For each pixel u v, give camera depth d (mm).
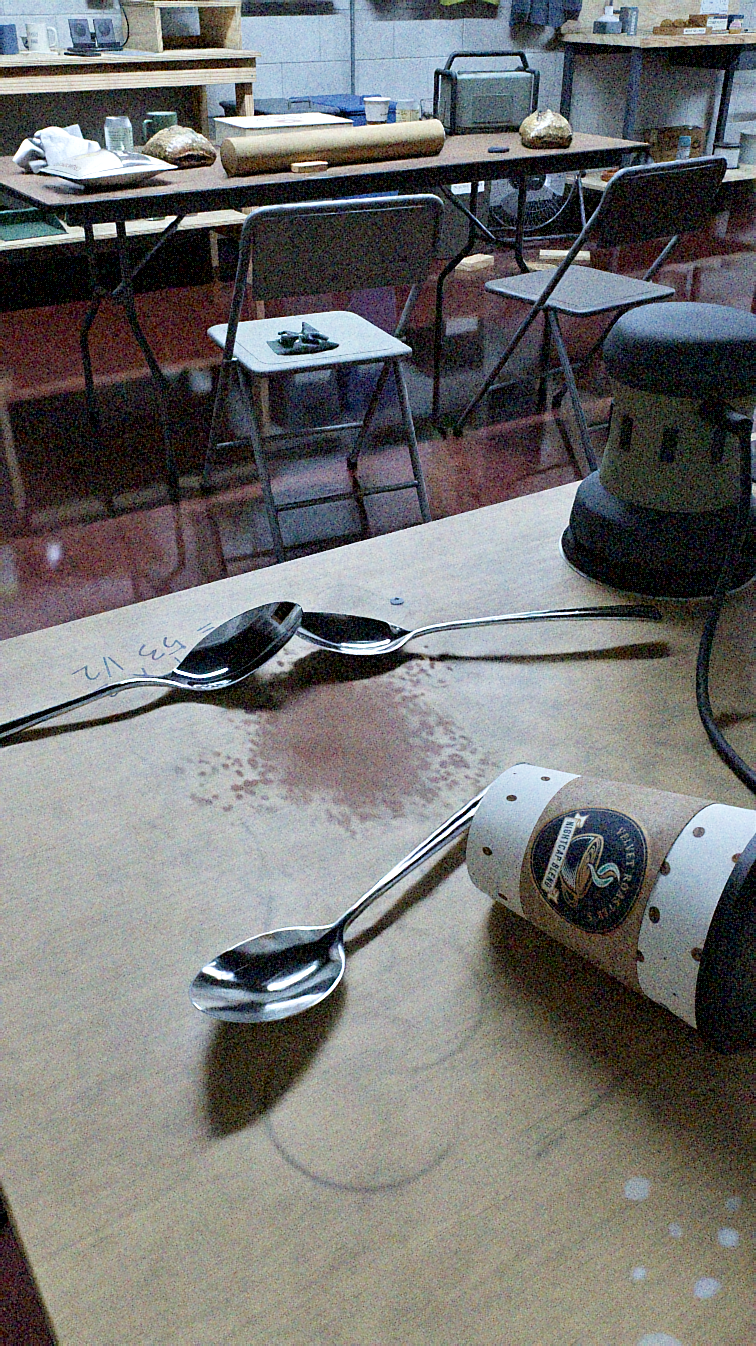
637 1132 343
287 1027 377
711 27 5445
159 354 3911
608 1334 292
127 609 623
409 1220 319
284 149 2696
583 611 588
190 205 2579
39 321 4274
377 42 5093
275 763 502
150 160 2529
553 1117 348
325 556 680
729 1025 335
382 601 631
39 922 418
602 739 519
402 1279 305
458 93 3289
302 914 422
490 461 3066
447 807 476
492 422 3331
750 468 547
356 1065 364
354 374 3723
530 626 608
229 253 5176
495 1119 347
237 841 457
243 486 2914
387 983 393
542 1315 296
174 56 4072
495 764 502
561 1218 320
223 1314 296
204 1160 335
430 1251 311
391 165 2831
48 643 591
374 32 5064
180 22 4594
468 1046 370
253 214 2084
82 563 2534
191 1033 375
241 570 2507
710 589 634
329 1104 351
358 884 436
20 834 461
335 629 591
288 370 2353
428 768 498
